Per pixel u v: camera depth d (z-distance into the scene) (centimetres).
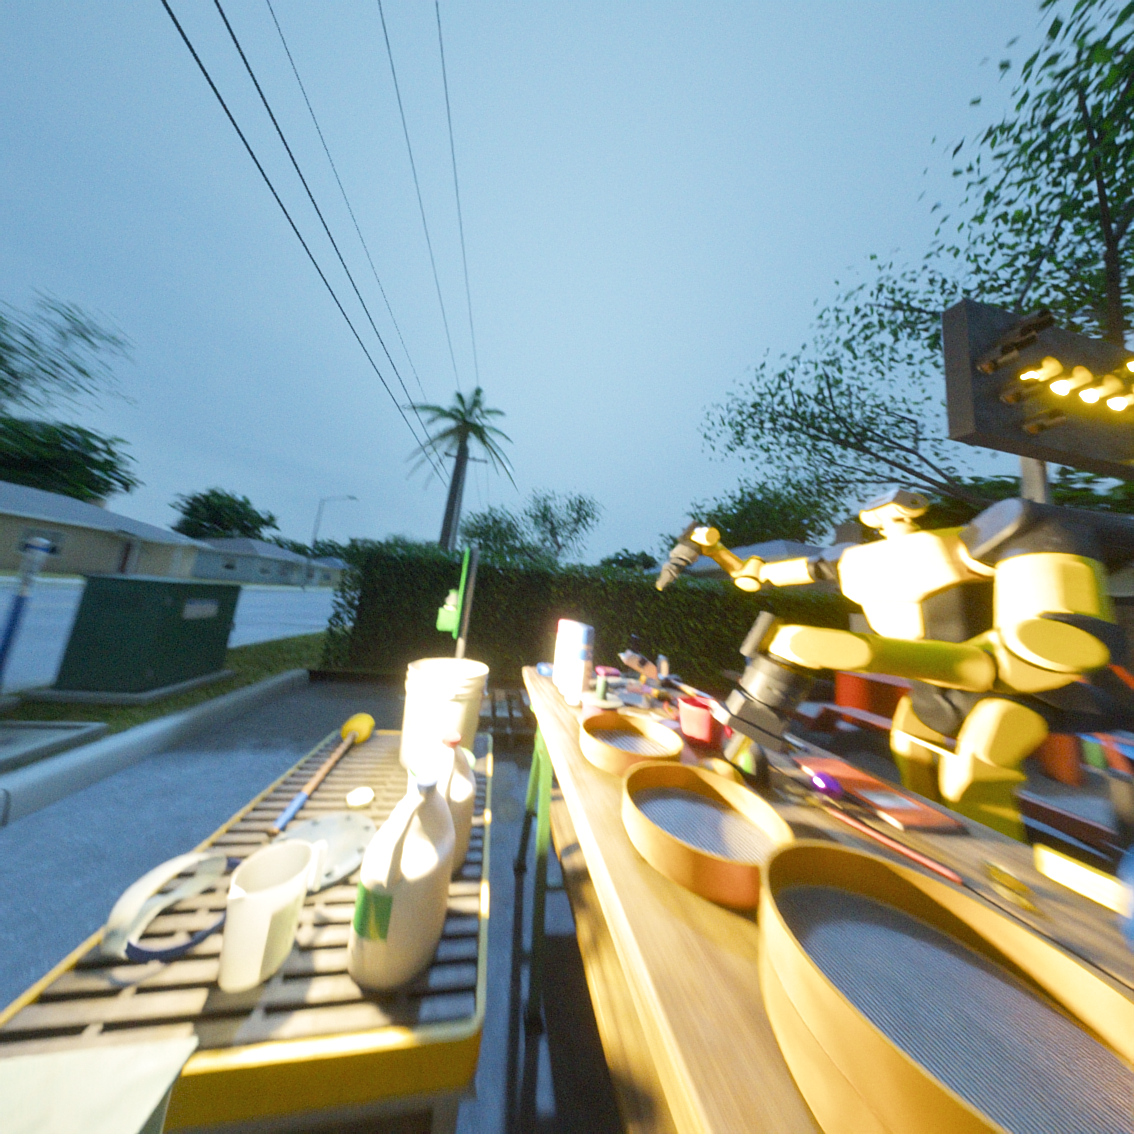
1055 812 120.6
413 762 92.7
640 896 32.5
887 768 156.7
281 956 51.2
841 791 53.5
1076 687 60.8
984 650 44.8
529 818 116.4
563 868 90.6
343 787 96.7
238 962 47.8
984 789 60.8
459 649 161.2
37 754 136.7
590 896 82.0
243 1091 40.2
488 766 115.8
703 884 32.9
